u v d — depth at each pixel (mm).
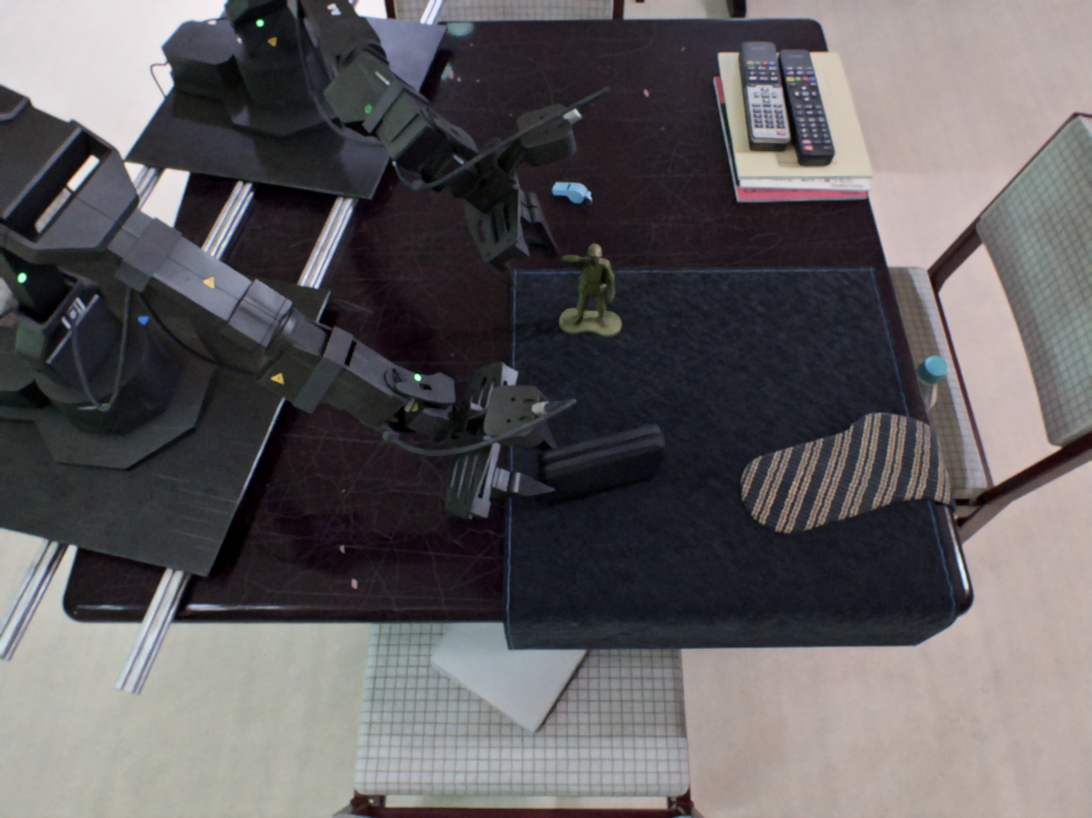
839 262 1006
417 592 805
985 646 1330
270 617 800
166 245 562
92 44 2133
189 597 805
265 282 968
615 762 966
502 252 709
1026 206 1115
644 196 1065
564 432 888
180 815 1218
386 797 1110
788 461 863
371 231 1040
